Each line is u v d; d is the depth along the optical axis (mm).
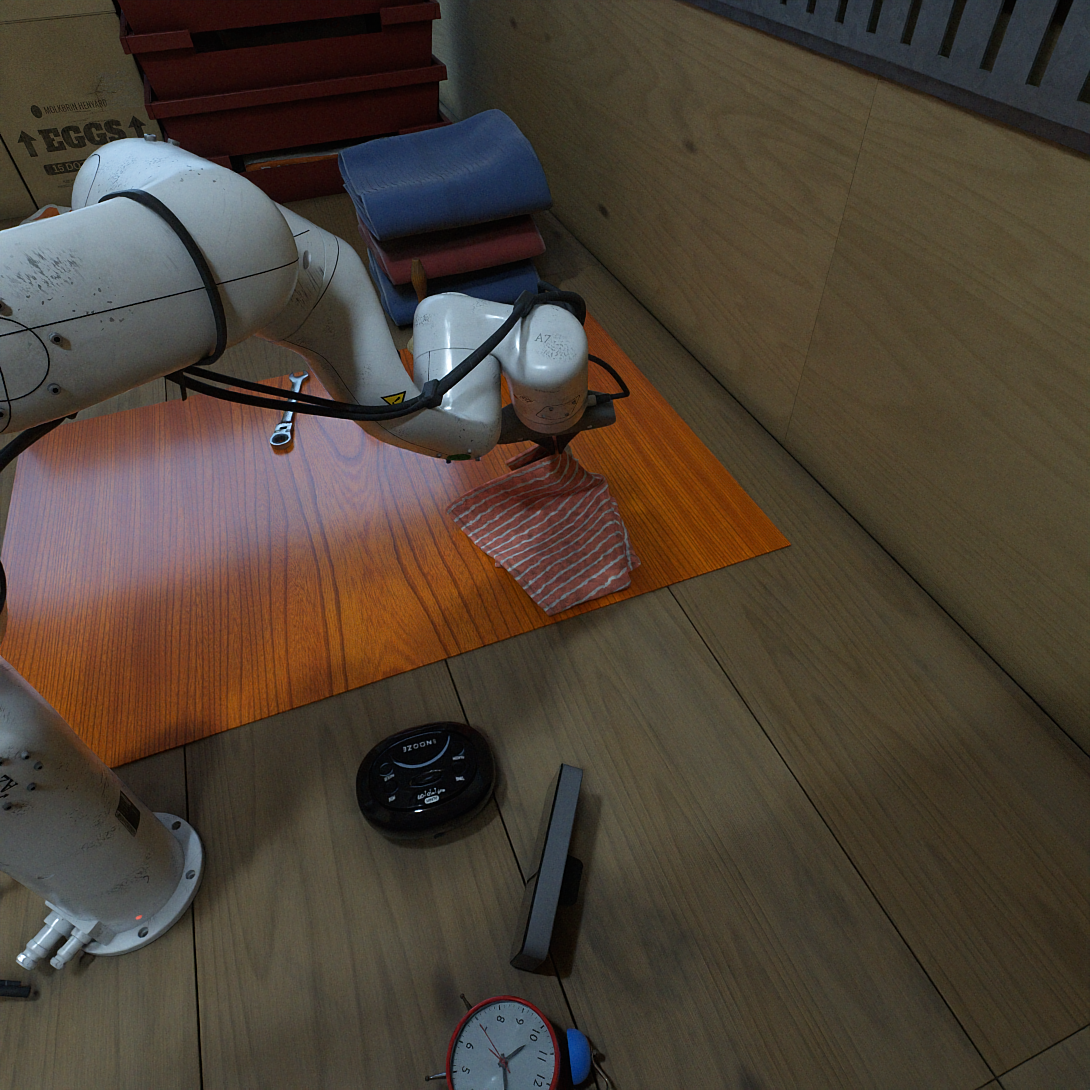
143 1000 620
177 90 1574
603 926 651
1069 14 561
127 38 1468
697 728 784
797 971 623
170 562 968
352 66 1661
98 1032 605
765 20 884
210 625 893
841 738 772
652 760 760
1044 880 669
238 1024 606
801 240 939
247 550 980
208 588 935
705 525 991
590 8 1279
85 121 1704
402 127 1784
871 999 608
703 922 651
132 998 621
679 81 1091
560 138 1554
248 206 368
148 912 649
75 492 1069
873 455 926
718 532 982
